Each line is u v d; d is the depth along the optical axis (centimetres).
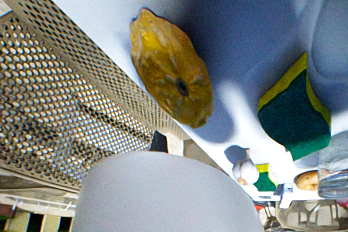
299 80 11.4
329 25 9.7
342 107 15.3
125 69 13.6
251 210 5.5
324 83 13.2
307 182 29.9
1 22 25.9
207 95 11.2
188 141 58.1
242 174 21.4
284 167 28.7
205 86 10.8
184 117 11.4
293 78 11.7
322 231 93.5
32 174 35.0
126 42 11.6
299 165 27.4
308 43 10.6
